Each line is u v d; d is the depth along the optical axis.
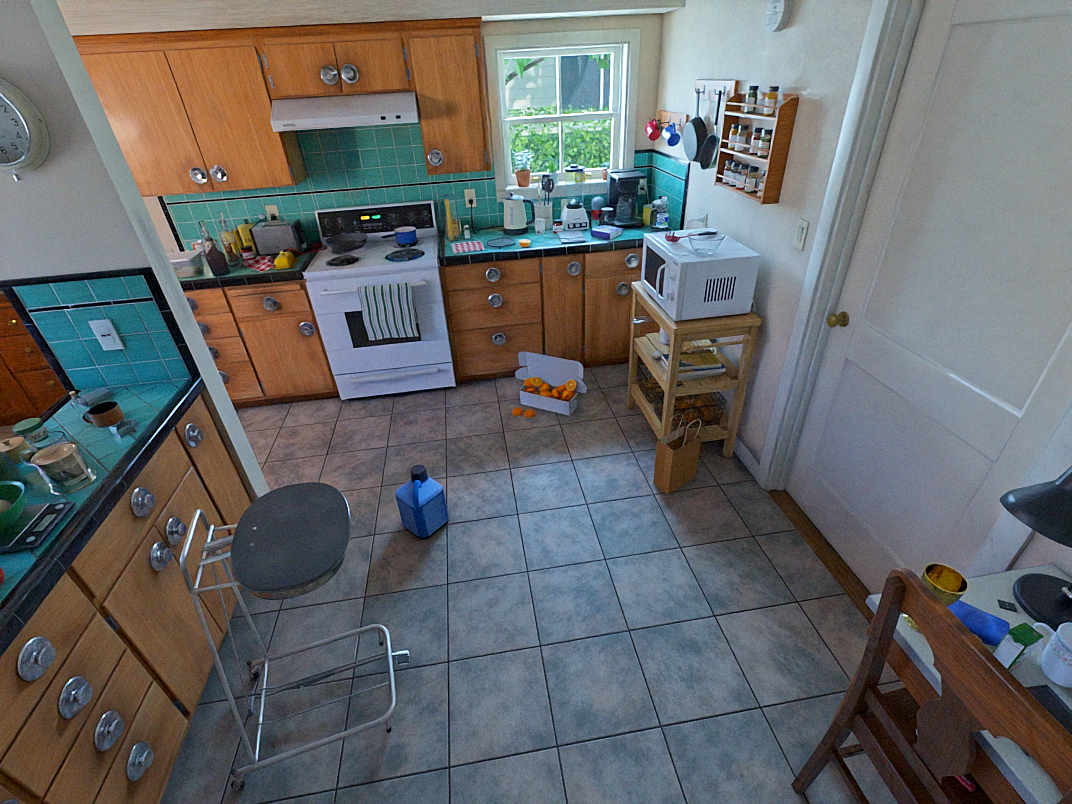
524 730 1.693
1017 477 1.421
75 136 1.502
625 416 3.173
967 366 1.541
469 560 2.293
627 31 3.095
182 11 2.510
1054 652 1.017
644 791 1.535
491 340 3.383
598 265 3.221
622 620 2.010
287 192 3.282
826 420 2.191
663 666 1.850
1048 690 1.024
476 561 2.286
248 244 3.298
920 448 1.744
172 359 1.887
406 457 2.933
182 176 2.891
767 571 2.169
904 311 1.741
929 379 1.662
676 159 3.122
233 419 2.151
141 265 1.711
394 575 2.244
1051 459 1.238
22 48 1.384
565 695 1.781
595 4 2.742
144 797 1.422
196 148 2.831
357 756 1.652
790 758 1.589
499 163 3.375
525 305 3.289
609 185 3.408
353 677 1.872
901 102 1.640
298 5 2.563
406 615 2.074
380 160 3.266
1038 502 0.940
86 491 1.414
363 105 2.780
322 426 3.236
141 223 1.692
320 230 3.360
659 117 3.280
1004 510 1.384
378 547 2.381
